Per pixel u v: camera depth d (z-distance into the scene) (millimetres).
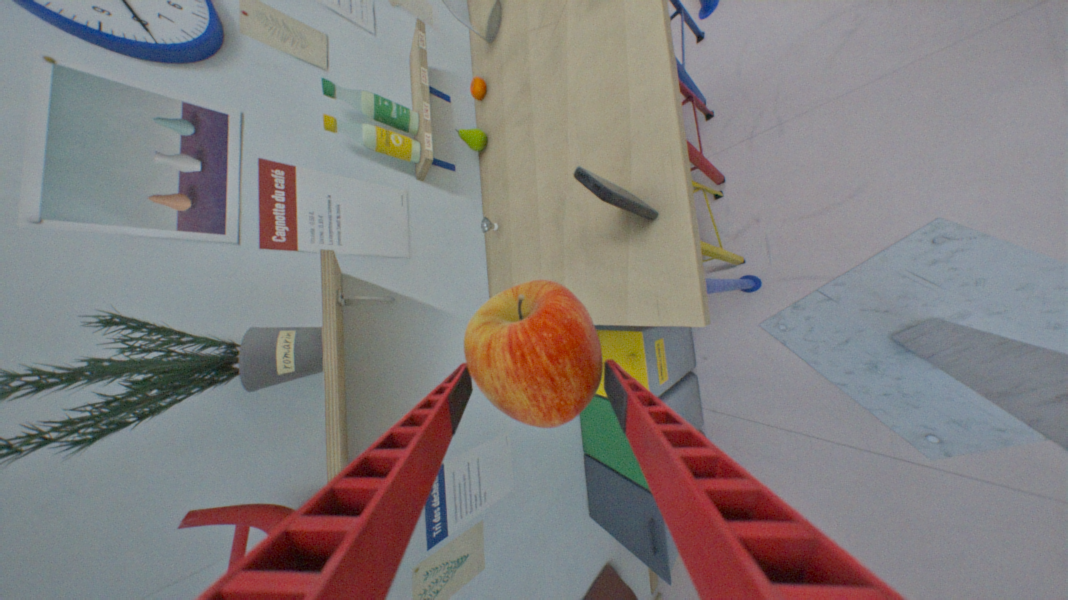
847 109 765
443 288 716
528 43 580
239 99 484
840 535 804
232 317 448
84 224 364
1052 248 546
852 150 760
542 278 565
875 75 723
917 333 628
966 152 619
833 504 814
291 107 534
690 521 56
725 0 1003
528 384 92
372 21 662
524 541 805
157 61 423
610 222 410
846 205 773
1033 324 559
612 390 110
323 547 51
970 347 455
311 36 570
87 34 371
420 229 690
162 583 375
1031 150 560
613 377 108
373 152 632
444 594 630
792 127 862
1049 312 546
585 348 100
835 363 794
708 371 1094
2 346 319
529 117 586
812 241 833
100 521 349
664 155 336
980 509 619
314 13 580
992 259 593
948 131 637
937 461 664
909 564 703
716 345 1066
